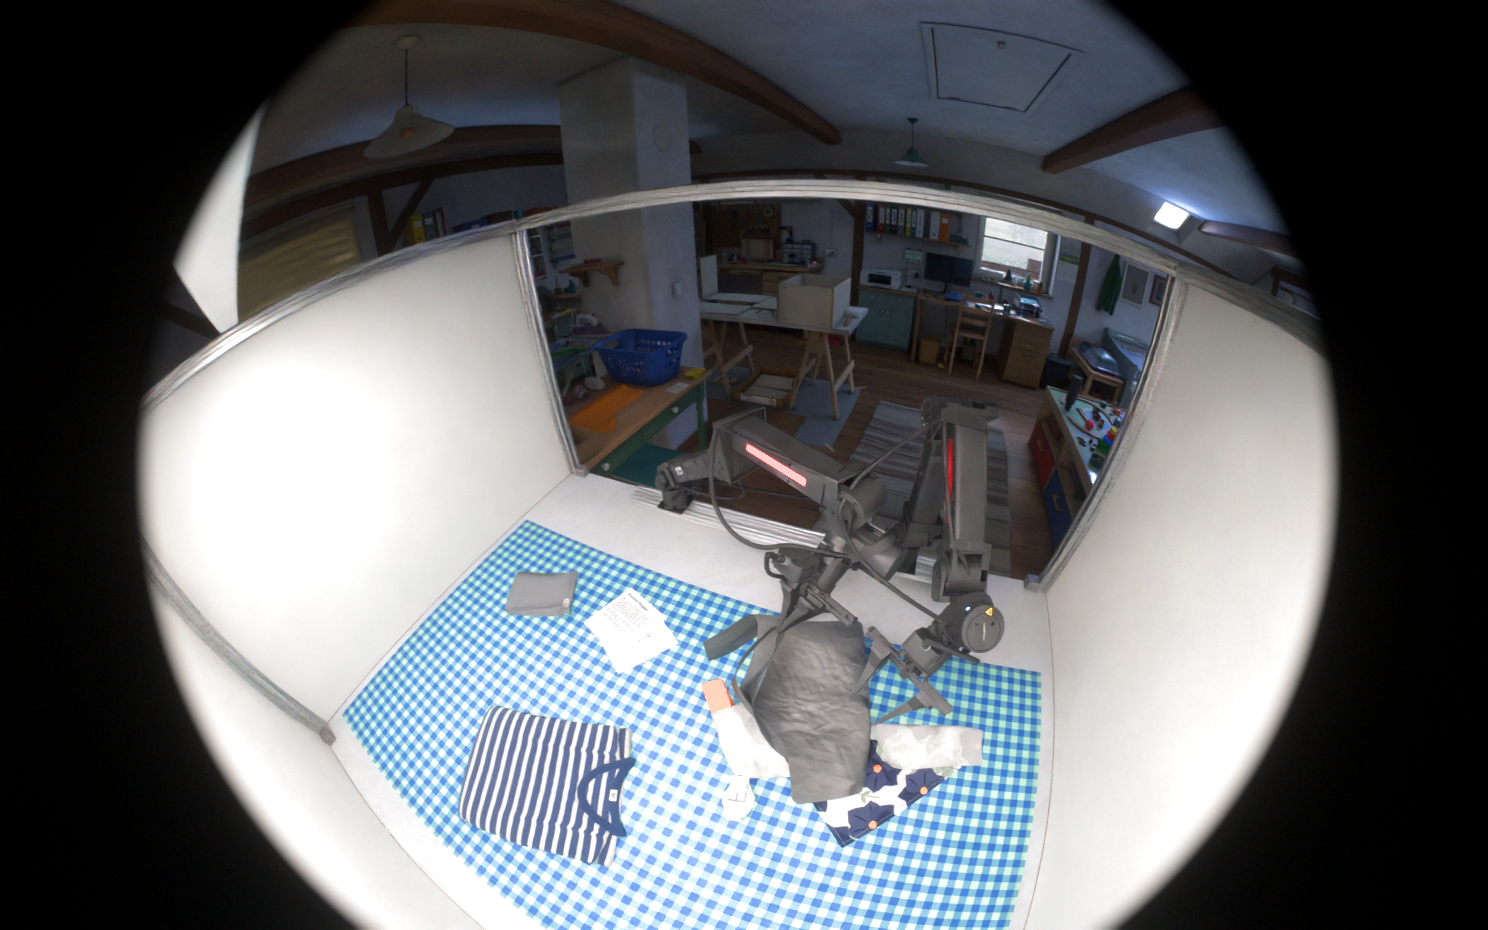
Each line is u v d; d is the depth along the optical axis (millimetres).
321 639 474
